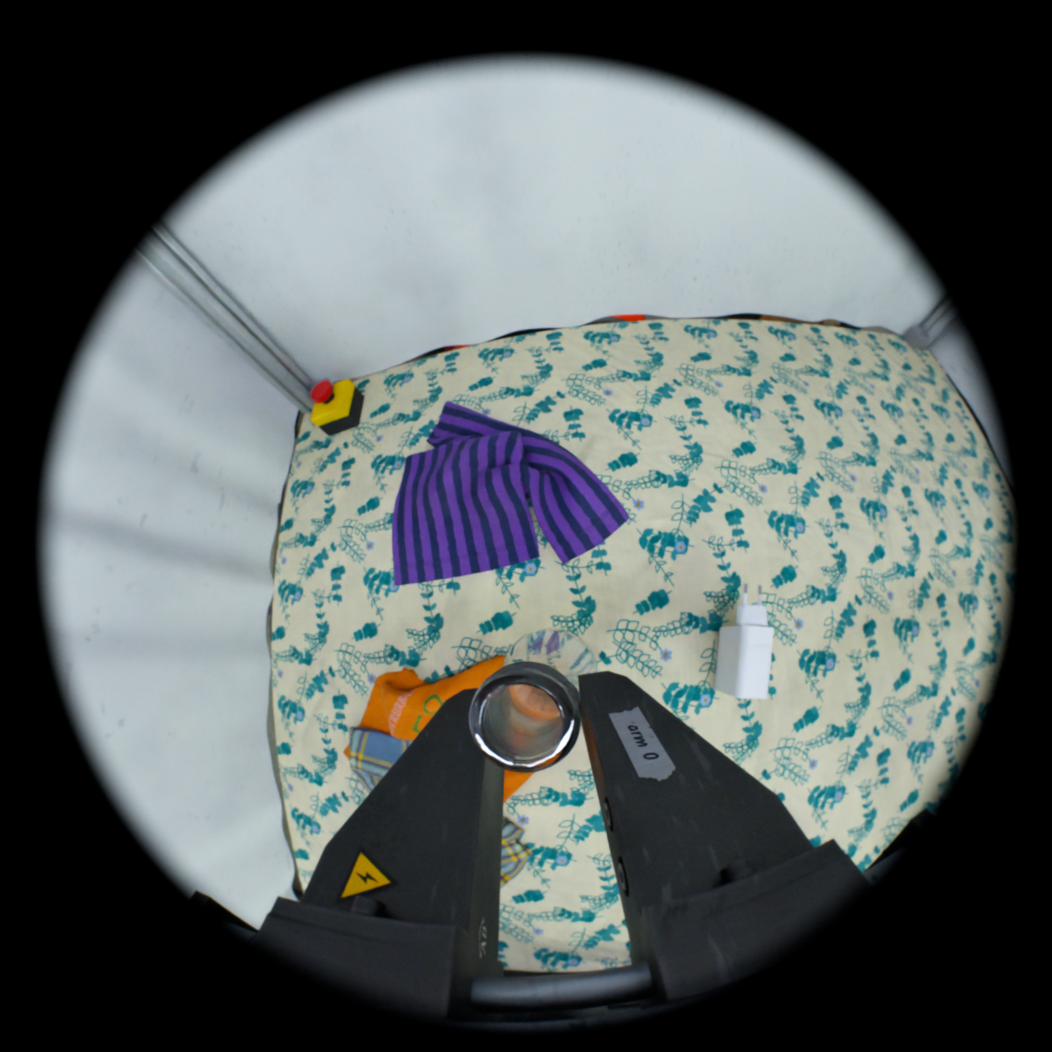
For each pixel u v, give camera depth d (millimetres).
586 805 290
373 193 240
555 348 470
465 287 391
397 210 266
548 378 452
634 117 181
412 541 407
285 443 487
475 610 372
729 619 324
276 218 227
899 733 233
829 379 386
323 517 446
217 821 226
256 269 279
